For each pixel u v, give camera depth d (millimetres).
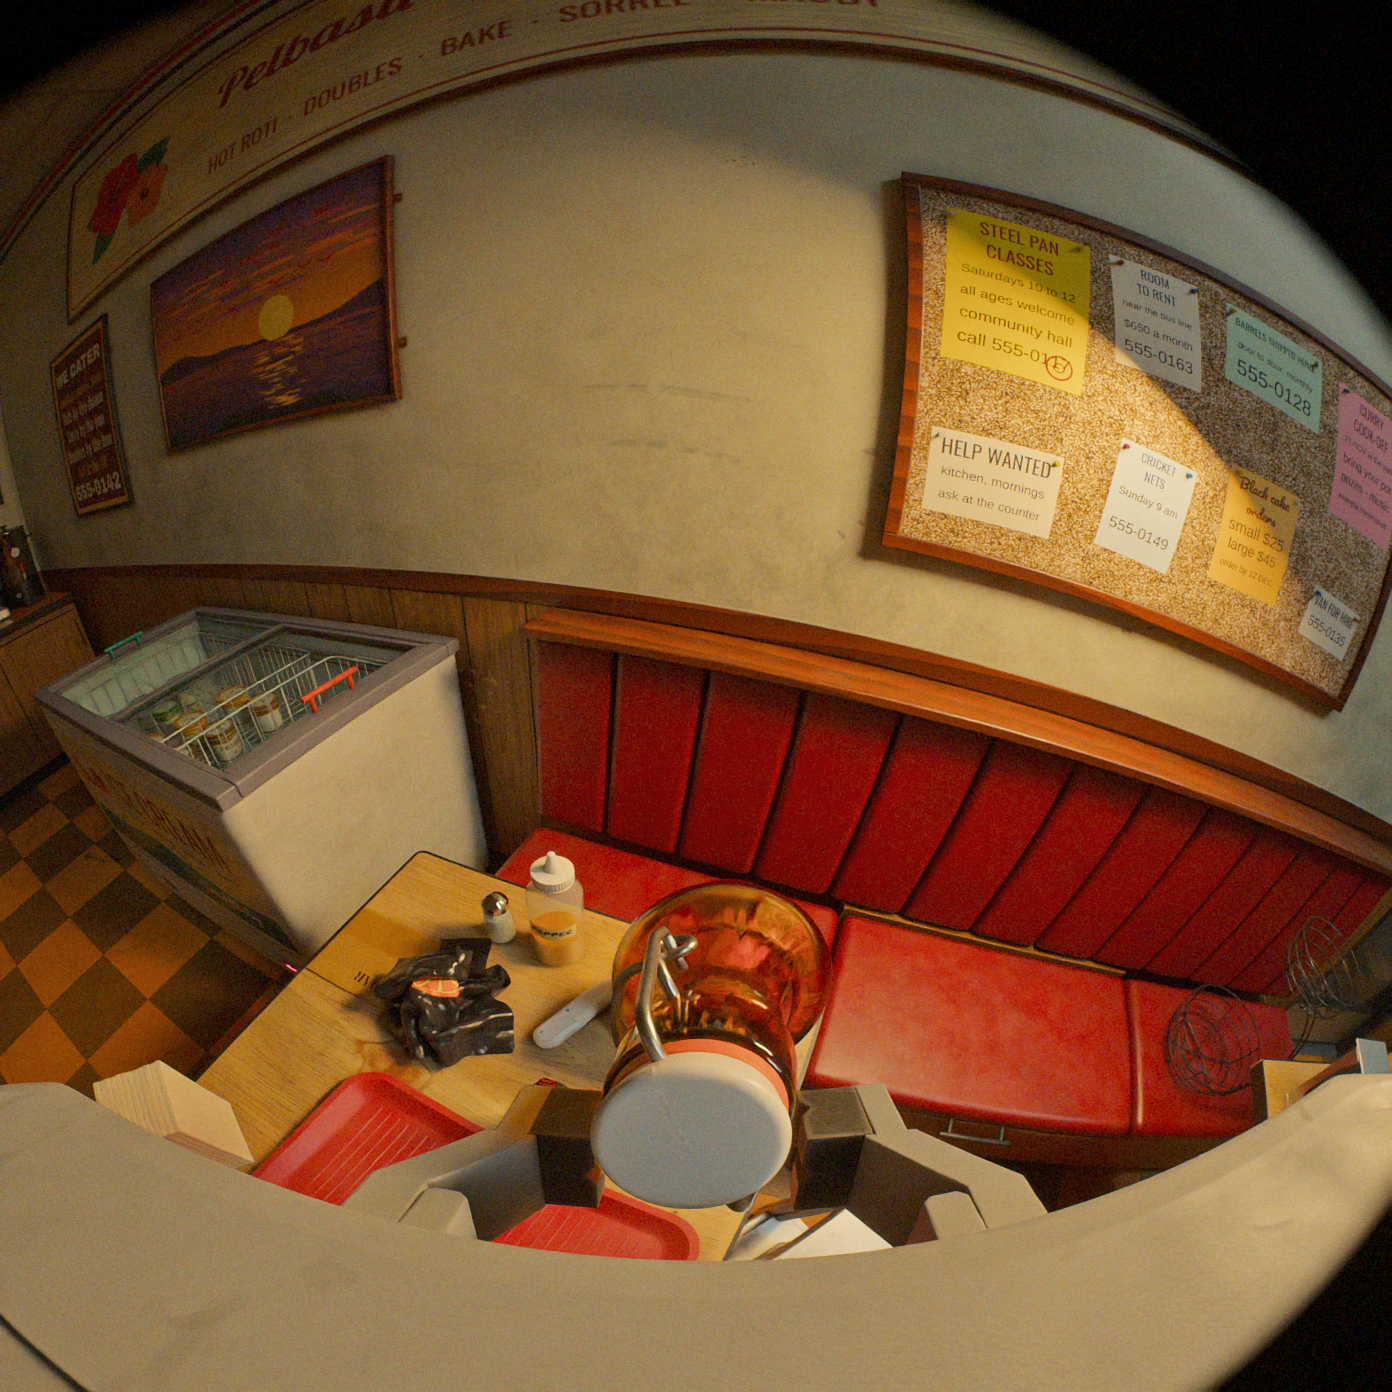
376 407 940
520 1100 80
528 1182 67
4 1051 1012
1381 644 278
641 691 1006
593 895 1126
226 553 1408
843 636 877
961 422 569
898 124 256
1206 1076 495
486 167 515
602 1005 605
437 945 696
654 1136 55
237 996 1342
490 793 1543
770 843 1072
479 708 1357
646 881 1154
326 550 1242
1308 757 482
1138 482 474
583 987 649
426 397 891
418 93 376
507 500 979
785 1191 920
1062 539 595
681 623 997
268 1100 500
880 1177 55
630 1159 55
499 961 681
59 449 1479
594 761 1143
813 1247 397
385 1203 50
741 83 278
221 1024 1260
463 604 1179
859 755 889
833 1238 402
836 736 890
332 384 921
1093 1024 744
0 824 1886
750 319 607
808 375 635
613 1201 415
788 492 770
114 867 1723
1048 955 906
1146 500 482
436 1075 548
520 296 697
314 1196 409
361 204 603
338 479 1093
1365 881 385
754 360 651
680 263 577
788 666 871
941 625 787
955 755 808
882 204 387
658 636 963
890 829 935
